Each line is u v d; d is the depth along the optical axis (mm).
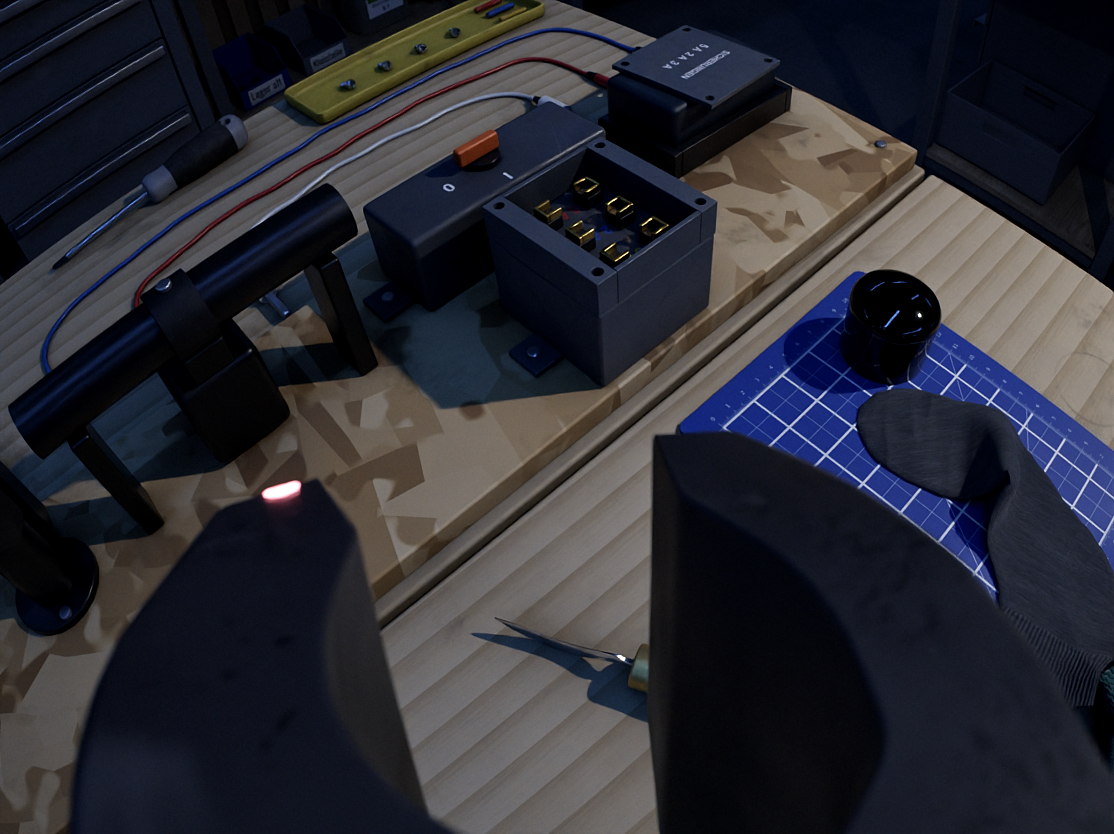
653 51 541
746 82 510
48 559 365
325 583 78
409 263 452
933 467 403
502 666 370
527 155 472
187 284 344
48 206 1468
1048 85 1562
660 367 454
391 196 461
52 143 1418
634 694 356
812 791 71
